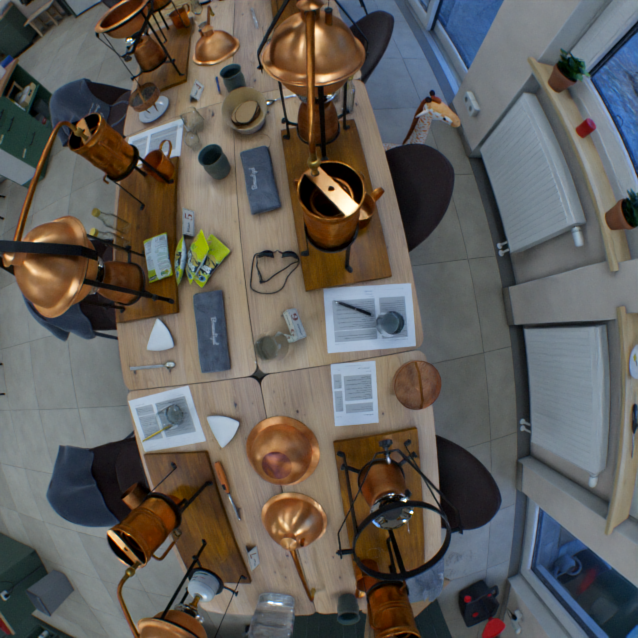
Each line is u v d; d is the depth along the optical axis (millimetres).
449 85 1771
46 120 1619
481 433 1679
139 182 959
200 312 927
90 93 1102
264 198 941
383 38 970
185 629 499
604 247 842
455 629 1608
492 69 1140
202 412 947
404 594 652
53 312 511
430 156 914
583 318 1033
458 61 1688
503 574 1631
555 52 735
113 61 1811
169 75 981
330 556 925
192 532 909
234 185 975
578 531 976
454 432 1681
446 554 1646
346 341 954
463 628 1607
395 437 923
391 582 690
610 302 859
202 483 918
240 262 965
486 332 1702
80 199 1748
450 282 1714
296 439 877
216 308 928
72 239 495
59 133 1034
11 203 1760
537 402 1456
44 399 1691
